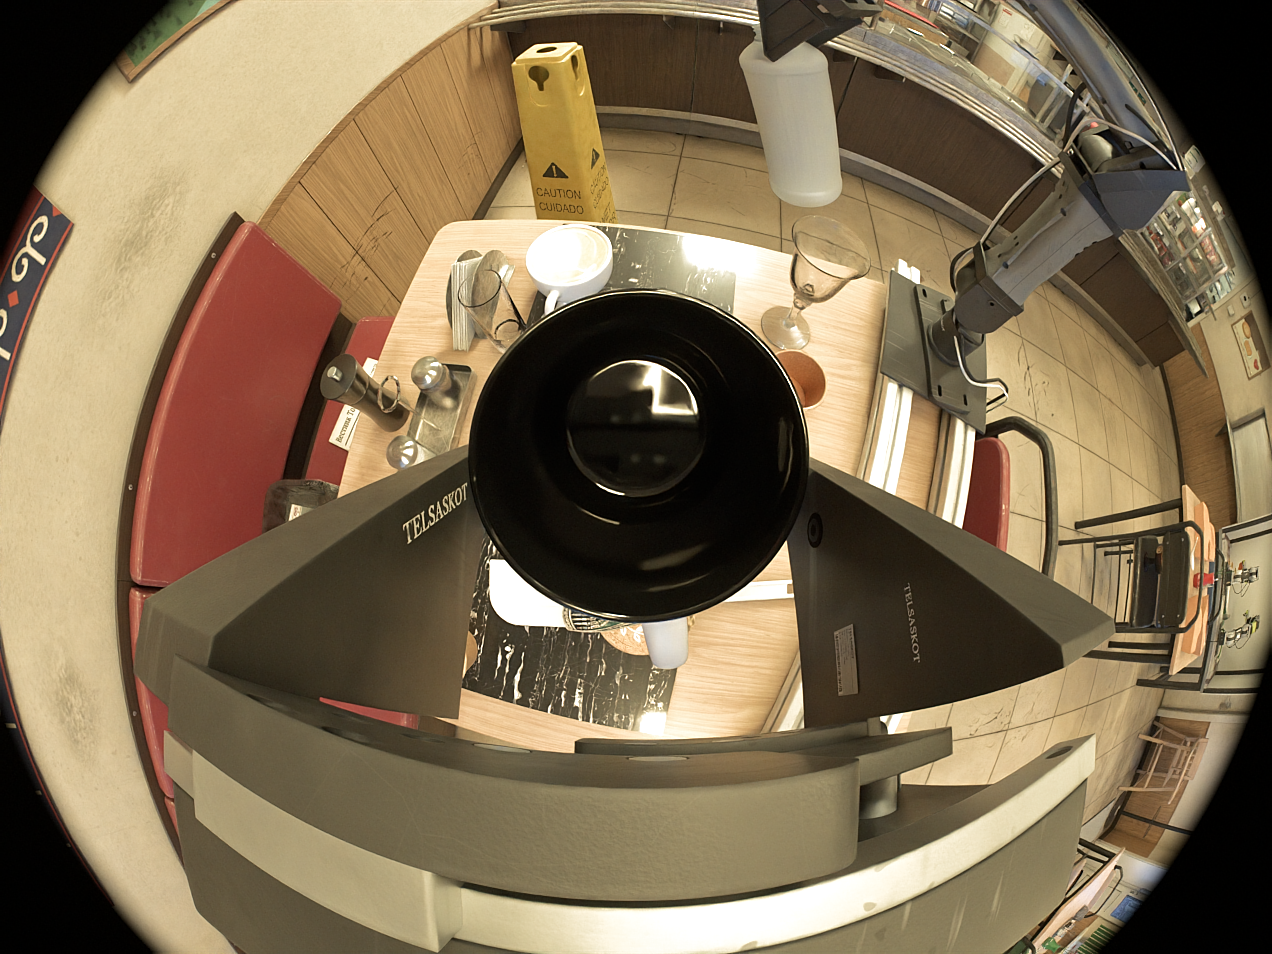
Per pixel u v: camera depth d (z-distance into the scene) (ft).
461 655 0.296
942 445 1.476
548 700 1.398
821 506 0.297
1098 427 3.936
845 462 1.524
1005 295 0.902
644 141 4.993
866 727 0.193
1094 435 3.915
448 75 2.661
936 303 1.452
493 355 1.653
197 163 0.847
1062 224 0.515
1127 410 3.962
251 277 1.622
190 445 1.466
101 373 0.754
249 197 1.437
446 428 1.599
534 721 1.388
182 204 0.916
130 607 1.005
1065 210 0.471
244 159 1.206
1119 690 2.931
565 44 1.460
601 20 2.852
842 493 0.264
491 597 1.456
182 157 0.699
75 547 0.630
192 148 0.731
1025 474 3.880
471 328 1.629
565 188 2.496
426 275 1.759
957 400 1.366
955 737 3.335
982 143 2.766
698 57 3.320
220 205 1.228
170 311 1.185
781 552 1.473
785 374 0.296
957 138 2.968
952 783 3.191
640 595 0.377
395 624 0.199
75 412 0.594
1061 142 1.912
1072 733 2.995
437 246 1.794
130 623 0.987
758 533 0.361
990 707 3.357
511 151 4.754
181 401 1.344
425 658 0.233
